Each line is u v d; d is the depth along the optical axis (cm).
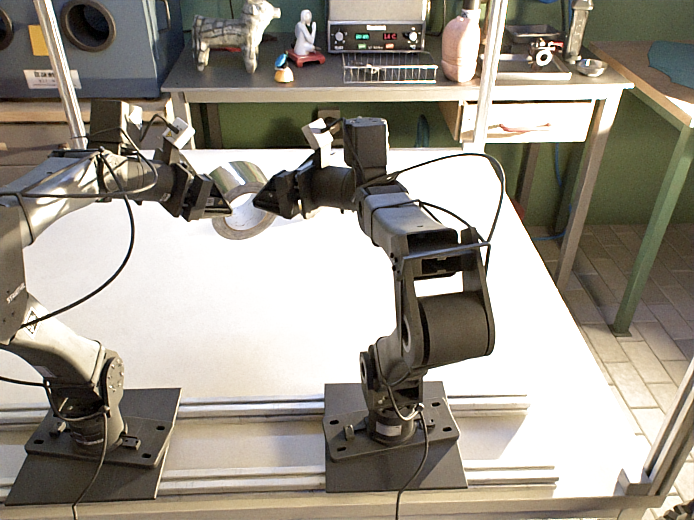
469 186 156.4
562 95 181.8
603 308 230.6
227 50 202.7
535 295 119.3
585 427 92.7
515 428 92.3
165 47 188.1
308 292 119.2
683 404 75.4
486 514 86.0
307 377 100.5
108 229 137.5
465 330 54.1
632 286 206.4
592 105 184.2
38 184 61.0
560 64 189.8
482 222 141.8
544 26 221.5
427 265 58.5
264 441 89.8
